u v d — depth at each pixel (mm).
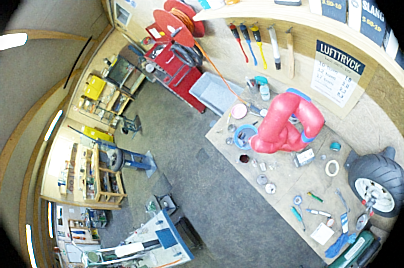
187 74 1636
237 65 948
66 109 3332
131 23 1602
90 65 3211
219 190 1679
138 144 3318
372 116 155
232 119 976
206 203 1706
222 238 1351
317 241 308
